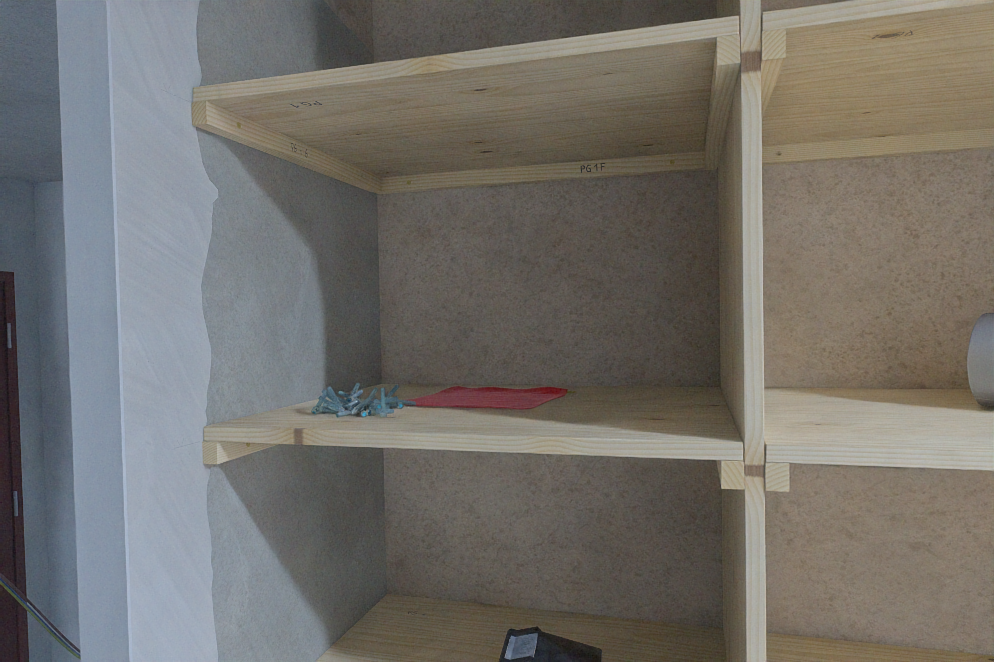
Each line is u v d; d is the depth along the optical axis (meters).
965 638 1.044
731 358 0.830
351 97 0.801
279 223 0.979
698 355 1.139
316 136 0.970
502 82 0.760
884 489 1.069
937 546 1.051
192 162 0.809
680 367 1.147
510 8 1.207
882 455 0.618
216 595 0.840
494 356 1.236
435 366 1.268
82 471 0.719
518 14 1.204
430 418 0.844
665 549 1.164
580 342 1.192
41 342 3.185
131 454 0.715
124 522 0.706
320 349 1.084
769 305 1.106
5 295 3.028
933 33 0.647
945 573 1.049
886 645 1.069
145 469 0.734
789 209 1.093
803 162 1.080
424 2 1.251
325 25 1.111
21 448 3.095
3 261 3.023
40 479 3.184
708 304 1.132
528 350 1.218
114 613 0.713
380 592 1.284
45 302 3.171
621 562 1.185
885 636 1.075
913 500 1.058
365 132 0.954
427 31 1.251
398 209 1.278
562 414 0.856
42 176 3.024
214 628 0.837
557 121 0.919
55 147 2.530
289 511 0.995
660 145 1.063
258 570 0.922
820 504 1.095
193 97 0.807
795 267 1.093
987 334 0.809
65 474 3.171
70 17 0.704
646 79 0.759
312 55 1.071
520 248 1.216
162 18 0.765
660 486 1.163
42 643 3.184
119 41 0.706
